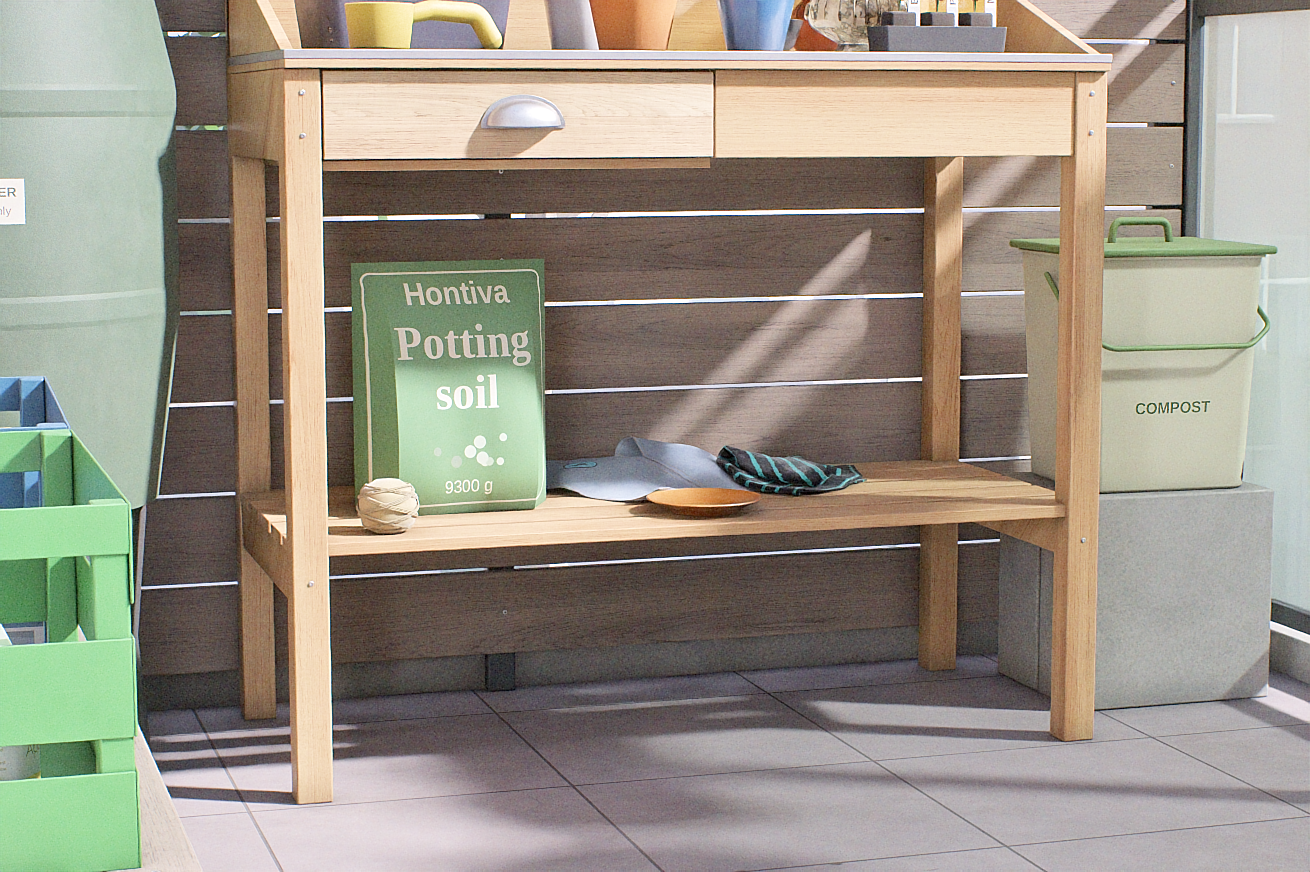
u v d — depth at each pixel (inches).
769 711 137.76
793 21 131.25
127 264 114.15
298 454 117.04
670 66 119.67
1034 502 130.45
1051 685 131.93
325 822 116.23
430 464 125.47
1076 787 122.04
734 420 143.93
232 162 131.94
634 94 119.80
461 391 126.04
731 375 143.55
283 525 123.52
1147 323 136.26
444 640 140.43
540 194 138.96
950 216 144.31
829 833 114.38
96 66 111.88
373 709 138.32
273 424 136.12
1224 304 137.20
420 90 116.74
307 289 116.23
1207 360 137.51
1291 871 108.31
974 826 115.42
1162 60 149.18
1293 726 133.98
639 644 145.76
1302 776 123.86
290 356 116.38
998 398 148.67
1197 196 150.73
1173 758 127.45
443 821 116.40
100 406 114.05
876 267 145.37
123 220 113.74
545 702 139.94
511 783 123.02
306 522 117.54
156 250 116.29
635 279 141.17
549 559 141.67
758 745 130.35
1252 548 139.20
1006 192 147.22
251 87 124.25
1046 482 141.80
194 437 134.94
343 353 136.78
